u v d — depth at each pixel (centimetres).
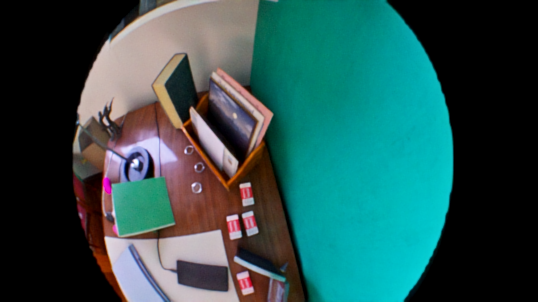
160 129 45.8
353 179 17.3
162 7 12.7
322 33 16.2
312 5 15.1
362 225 15.9
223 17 37.8
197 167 43.1
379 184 13.0
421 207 7.2
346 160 18.3
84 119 31.9
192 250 33.8
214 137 34.2
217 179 42.8
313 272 31.7
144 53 36.0
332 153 21.1
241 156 43.3
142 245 30.4
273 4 26.6
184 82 37.9
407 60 6.1
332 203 22.6
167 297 25.0
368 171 14.6
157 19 26.6
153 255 30.3
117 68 32.0
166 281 28.1
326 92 19.6
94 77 21.6
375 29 8.0
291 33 24.0
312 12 16.0
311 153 27.3
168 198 37.6
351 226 18.2
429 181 6.3
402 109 8.8
